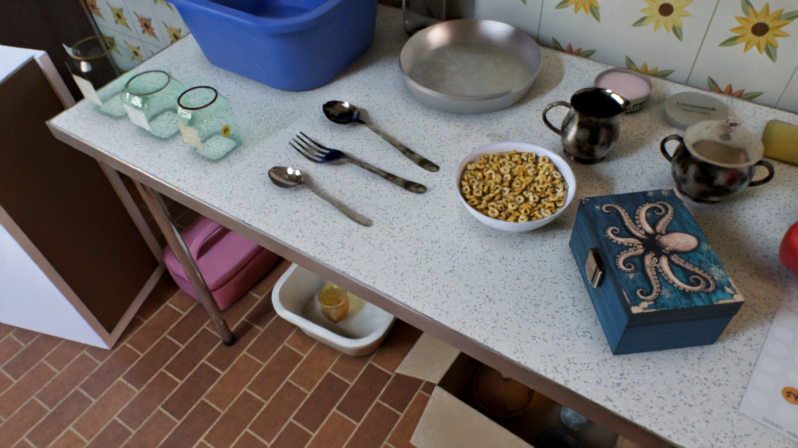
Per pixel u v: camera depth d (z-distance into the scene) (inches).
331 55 37.36
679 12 34.52
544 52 39.74
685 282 22.46
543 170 28.65
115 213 58.41
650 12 35.45
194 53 42.41
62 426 55.34
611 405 22.74
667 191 25.75
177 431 54.27
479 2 41.65
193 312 63.25
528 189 28.25
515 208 27.13
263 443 52.99
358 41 39.48
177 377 58.05
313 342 59.79
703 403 22.59
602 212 25.15
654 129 33.64
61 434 54.81
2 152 45.18
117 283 60.53
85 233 54.97
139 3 67.07
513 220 26.59
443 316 25.95
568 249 28.08
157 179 33.34
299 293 61.34
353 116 35.82
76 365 59.71
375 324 60.61
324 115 36.48
